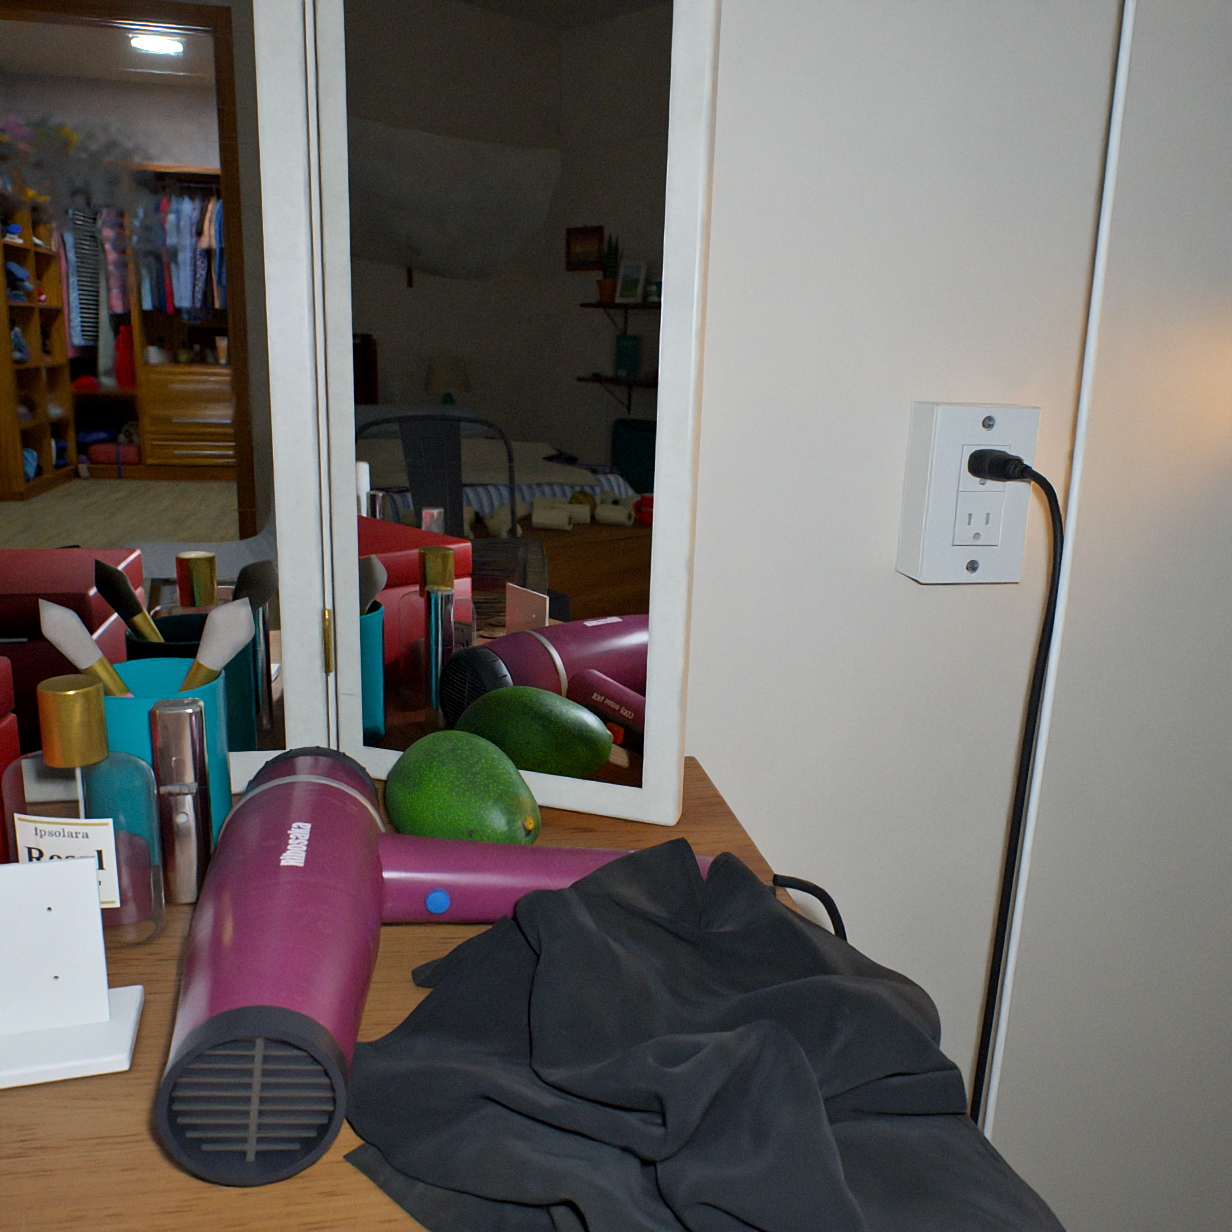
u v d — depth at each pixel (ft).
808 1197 1.070
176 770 1.740
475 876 1.650
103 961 1.430
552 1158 1.131
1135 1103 3.095
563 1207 1.159
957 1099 1.318
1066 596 2.103
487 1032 1.475
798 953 1.588
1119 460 2.593
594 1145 1.201
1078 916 2.898
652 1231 1.049
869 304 2.389
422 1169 1.210
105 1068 1.380
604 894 1.626
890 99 2.290
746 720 2.579
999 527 2.426
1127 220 2.451
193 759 1.743
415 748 1.959
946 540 2.412
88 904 1.406
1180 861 2.916
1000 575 2.458
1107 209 1.950
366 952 1.390
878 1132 1.276
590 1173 1.109
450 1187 1.186
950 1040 2.920
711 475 2.417
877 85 2.278
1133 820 2.855
